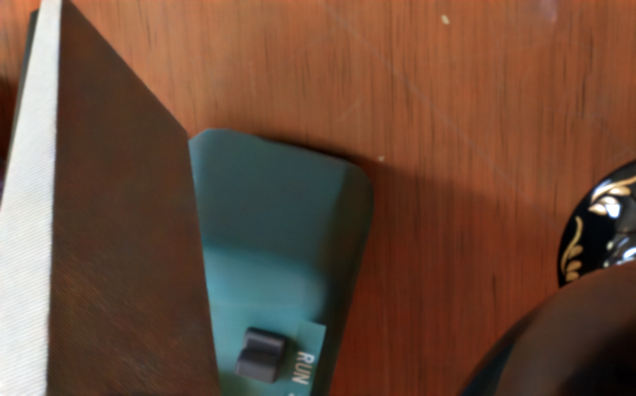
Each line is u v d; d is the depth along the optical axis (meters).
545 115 0.322
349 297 0.299
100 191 0.124
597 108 0.319
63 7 0.135
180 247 0.134
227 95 0.333
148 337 0.119
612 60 0.314
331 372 0.313
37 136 0.122
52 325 0.105
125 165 0.131
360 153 0.334
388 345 0.355
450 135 0.328
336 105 0.329
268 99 0.332
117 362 0.112
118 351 0.113
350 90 0.327
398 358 0.356
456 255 0.341
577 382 0.216
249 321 0.284
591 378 0.215
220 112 0.335
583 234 0.327
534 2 0.311
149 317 0.121
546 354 0.227
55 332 0.105
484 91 0.322
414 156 0.332
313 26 0.322
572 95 0.319
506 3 0.312
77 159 0.122
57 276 0.110
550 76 0.318
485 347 0.351
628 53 0.312
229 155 0.315
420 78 0.323
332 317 0.285
